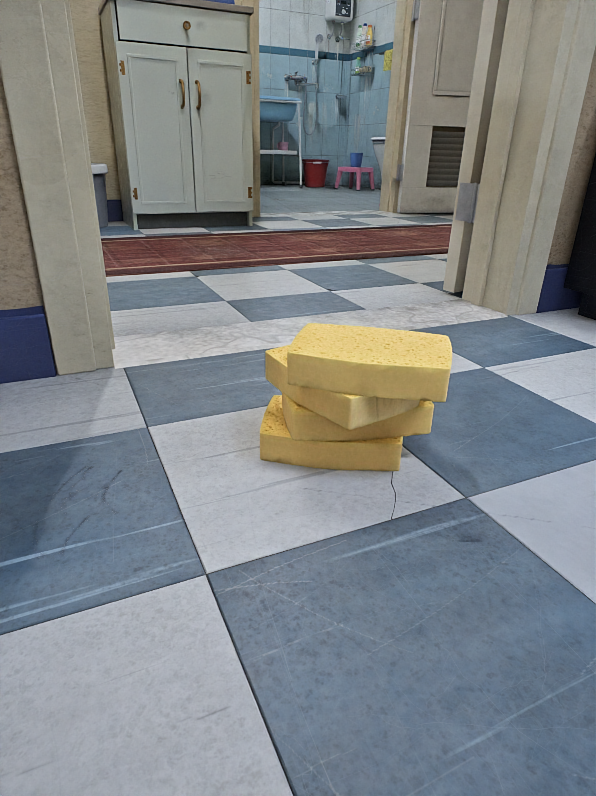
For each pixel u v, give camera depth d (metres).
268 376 0.678
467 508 0.569
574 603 0.451
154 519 0.541
